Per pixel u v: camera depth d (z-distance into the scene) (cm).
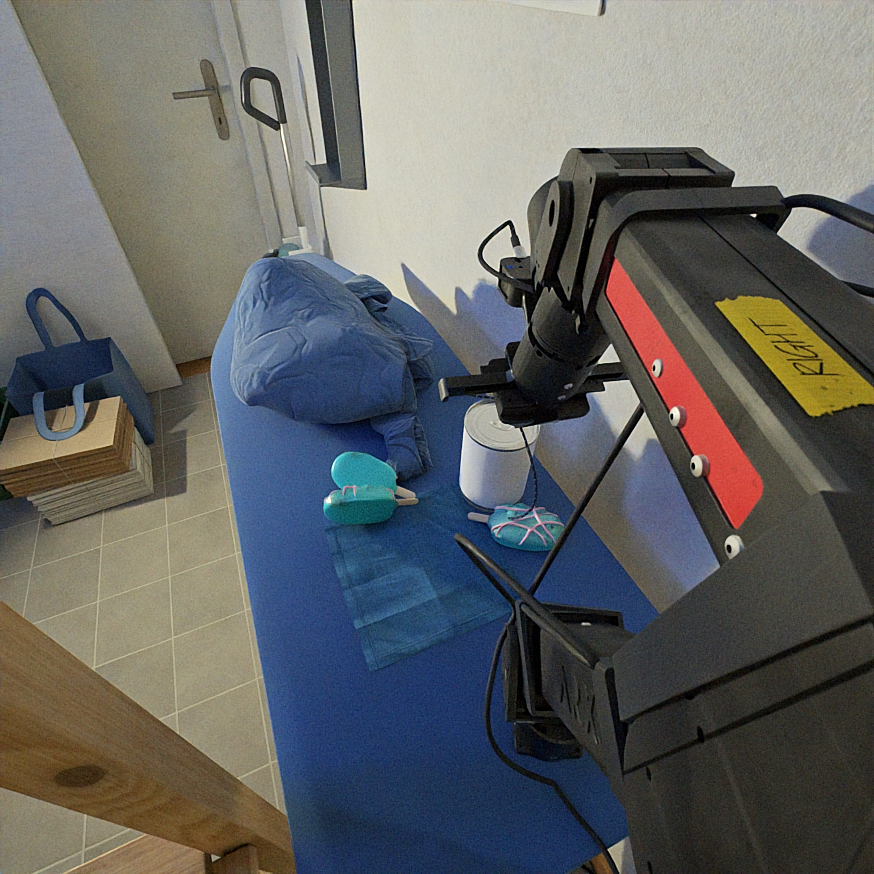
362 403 62.2
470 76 64.5
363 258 141.9
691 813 10.3
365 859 35.9
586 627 30.0
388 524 56.5
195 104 167.0
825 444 9.4
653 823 12.1
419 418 69.3
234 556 154.6
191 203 185.7
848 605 6.4
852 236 30.3
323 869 35.6
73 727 19.4
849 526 6.7
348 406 62.3
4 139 141.6
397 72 85.1
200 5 151.8
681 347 14.1
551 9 47.4
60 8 140.8
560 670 26.9
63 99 153.4
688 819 10.4
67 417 158.7
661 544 55.0
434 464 63.1
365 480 57.7
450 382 38.9
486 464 52.0
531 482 60.8
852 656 6.4
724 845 9.2
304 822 37.5
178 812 29.1
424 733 41.6
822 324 12.3
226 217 193.6
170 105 164.6
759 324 12.3
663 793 11.6
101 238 167.0
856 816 6.3
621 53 42.0
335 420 63.3
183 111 166.9
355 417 63.3
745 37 32.8
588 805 38.0
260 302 71.0
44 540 159.7
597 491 63.9
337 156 126.1
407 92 83.6
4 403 182.0
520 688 35.9
